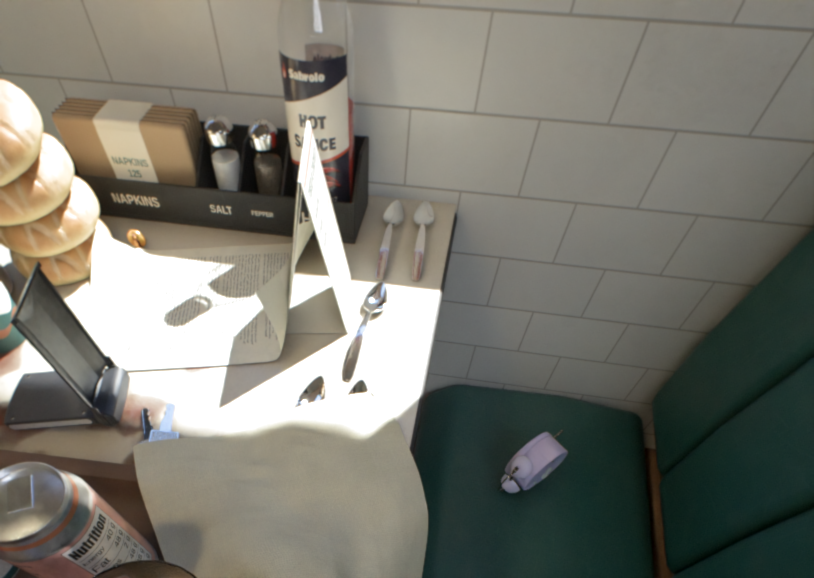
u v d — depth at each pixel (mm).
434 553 683
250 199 514
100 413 400
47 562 252
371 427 406
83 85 542
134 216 560
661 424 720
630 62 438
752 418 532
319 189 398
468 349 778
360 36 458
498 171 539
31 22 499
